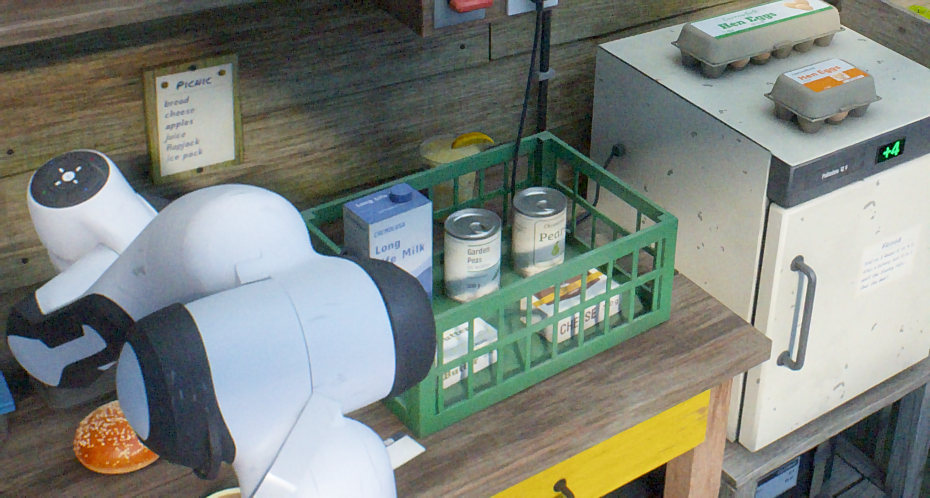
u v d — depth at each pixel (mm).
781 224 1991
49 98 1716
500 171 2227
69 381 1206
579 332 1775
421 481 1571
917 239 2268
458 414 1664
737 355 1857
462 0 1791
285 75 1937
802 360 2084
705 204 2115
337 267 1005
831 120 2065
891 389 2399
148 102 1774
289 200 2020
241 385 912
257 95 1916
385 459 950
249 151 1947
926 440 2551
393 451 1607
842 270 2144
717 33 2165
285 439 927
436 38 2097
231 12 1849
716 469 1995
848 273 2160
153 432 897
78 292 1217
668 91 2122
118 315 1080
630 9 2360
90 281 1225
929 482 2917
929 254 2317
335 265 1008
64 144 1748
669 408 1788
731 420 2188
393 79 2066
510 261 1980
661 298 1871
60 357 1174
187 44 1820
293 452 911
